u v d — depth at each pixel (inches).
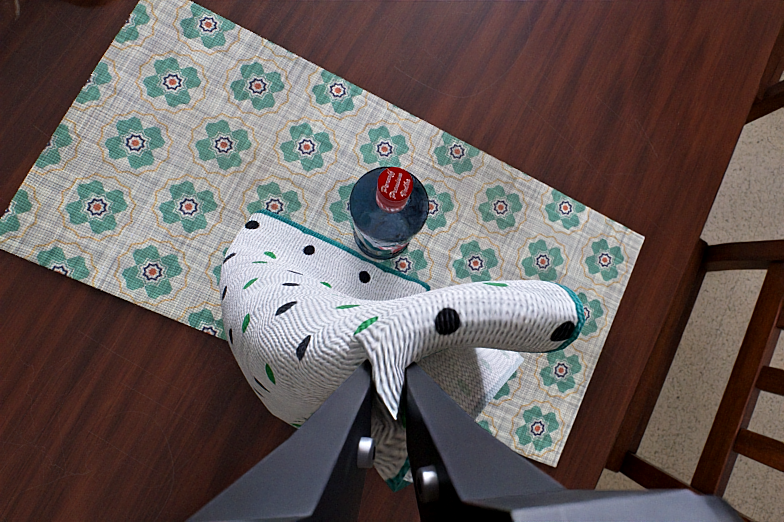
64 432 11.23
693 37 17.05
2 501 10.78
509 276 14.49
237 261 10.68
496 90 14.85
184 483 11.86
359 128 13.58
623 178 15.86
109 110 11.88
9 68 11.38
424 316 4.63
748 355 24.28
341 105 13.48
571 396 14.78
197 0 12.68
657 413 49.17
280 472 2.82
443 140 14.22
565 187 15.27
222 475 12.11
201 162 12.40
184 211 12.22
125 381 11.66
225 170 12.55
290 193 12.96
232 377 12.34
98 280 11.58
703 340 51.25
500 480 2.88
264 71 12.97
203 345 12.20
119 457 11.51
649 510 2.00
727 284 52.57
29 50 11.53
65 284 11.44
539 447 14.39
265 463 2.90
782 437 53.33
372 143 13.65
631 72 16.23
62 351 11.33
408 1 14.28
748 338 24.77
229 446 12.21
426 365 6.54
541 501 2.24
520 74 15.11
